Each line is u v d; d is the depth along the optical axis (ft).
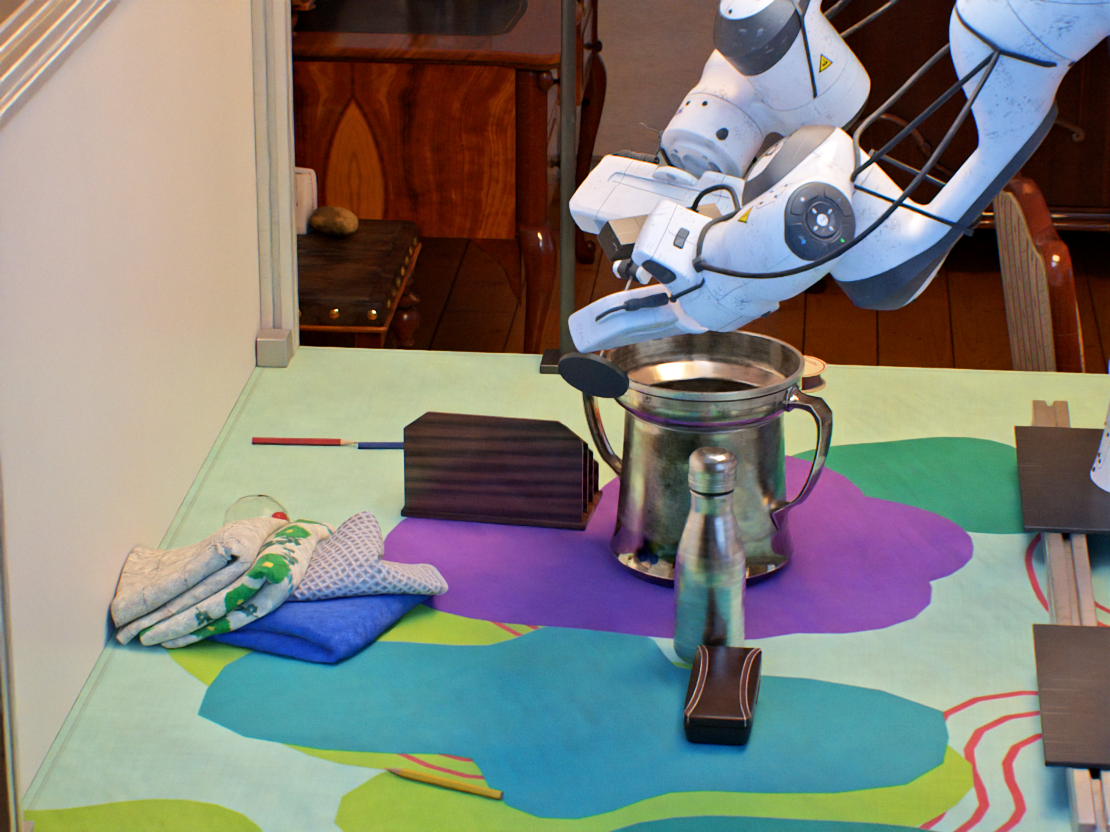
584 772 9.746
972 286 22.459
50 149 9.616
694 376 11.289
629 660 10.478
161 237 11.188
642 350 11.239
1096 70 21.482
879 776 9.727
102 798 9.582
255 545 10.598
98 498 10.393
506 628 10.705
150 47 10.907
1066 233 23.584
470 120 18.568
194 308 11.788
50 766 9.772
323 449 12.195
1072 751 9.542
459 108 18.549
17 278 9.293
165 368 11.330
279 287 13.074
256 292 12.991
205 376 12.033
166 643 10.541
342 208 18.038
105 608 10.548
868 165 9.402
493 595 10.952
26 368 9.431
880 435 12.346
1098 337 21.482
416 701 10.193
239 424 12.435
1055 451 11.775
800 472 11.993
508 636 10.647
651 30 23.762
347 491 11.809
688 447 10.828
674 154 10.681
